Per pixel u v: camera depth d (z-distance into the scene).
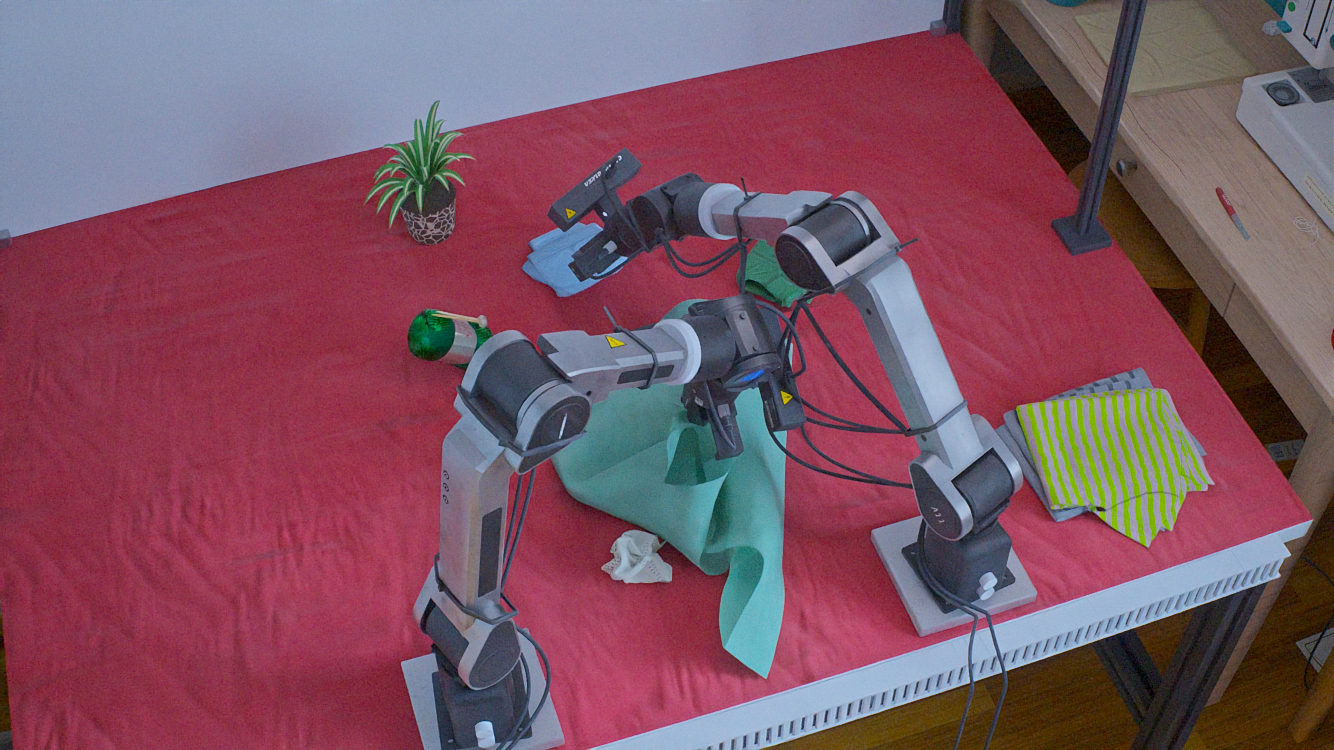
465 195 2.057
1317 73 2.031
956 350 1.869
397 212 2.037
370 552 1.685
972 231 2.003
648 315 1.911
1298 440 2.688
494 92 2.119
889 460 1.761
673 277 1.953
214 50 1.923
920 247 1.984
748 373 1.440
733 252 1.608
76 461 1.769
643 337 1.366
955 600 1.594
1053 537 1.688
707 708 1.557
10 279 1.968
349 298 1.935
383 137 2.113
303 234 2.013
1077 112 2.289
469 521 1.309
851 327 1.895
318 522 1.711
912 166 2.086
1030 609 1.628
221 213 2.042
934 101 2.177
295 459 1.769
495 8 2.020
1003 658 1.618
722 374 1.423
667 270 1.961
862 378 1.841
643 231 1.722
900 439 1.780
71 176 1.985
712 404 1.474
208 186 2.074
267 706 1.559
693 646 1.605
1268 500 1.716
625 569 1.644
